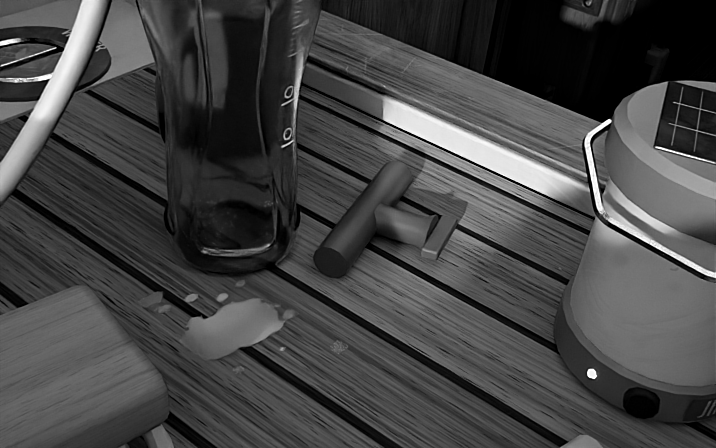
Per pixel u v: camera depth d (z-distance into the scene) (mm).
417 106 501
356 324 373
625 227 282
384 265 409
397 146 503
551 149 469
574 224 454
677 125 300
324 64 533
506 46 2400
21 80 515
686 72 4112
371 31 577
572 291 365
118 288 376
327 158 484
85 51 345
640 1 3165
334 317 375
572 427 337
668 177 279
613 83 3368
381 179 438
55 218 412
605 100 3358
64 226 408
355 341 364
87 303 294
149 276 385
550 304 398
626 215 309
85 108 501
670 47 4353
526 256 427
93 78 528
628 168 295
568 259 428
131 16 616
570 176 461
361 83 527
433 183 473
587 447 299
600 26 3141
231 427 319
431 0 1153
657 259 302
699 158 283
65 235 402
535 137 478
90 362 272
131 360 274
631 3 3105
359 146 498
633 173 292
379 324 374
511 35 2373
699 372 325
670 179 279
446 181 477
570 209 467
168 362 343
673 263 275
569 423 338
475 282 405
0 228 402
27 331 280
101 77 534
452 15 1213
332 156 486
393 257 415
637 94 321
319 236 422
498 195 470
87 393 261
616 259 319
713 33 4582
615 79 3366
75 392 261
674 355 320
